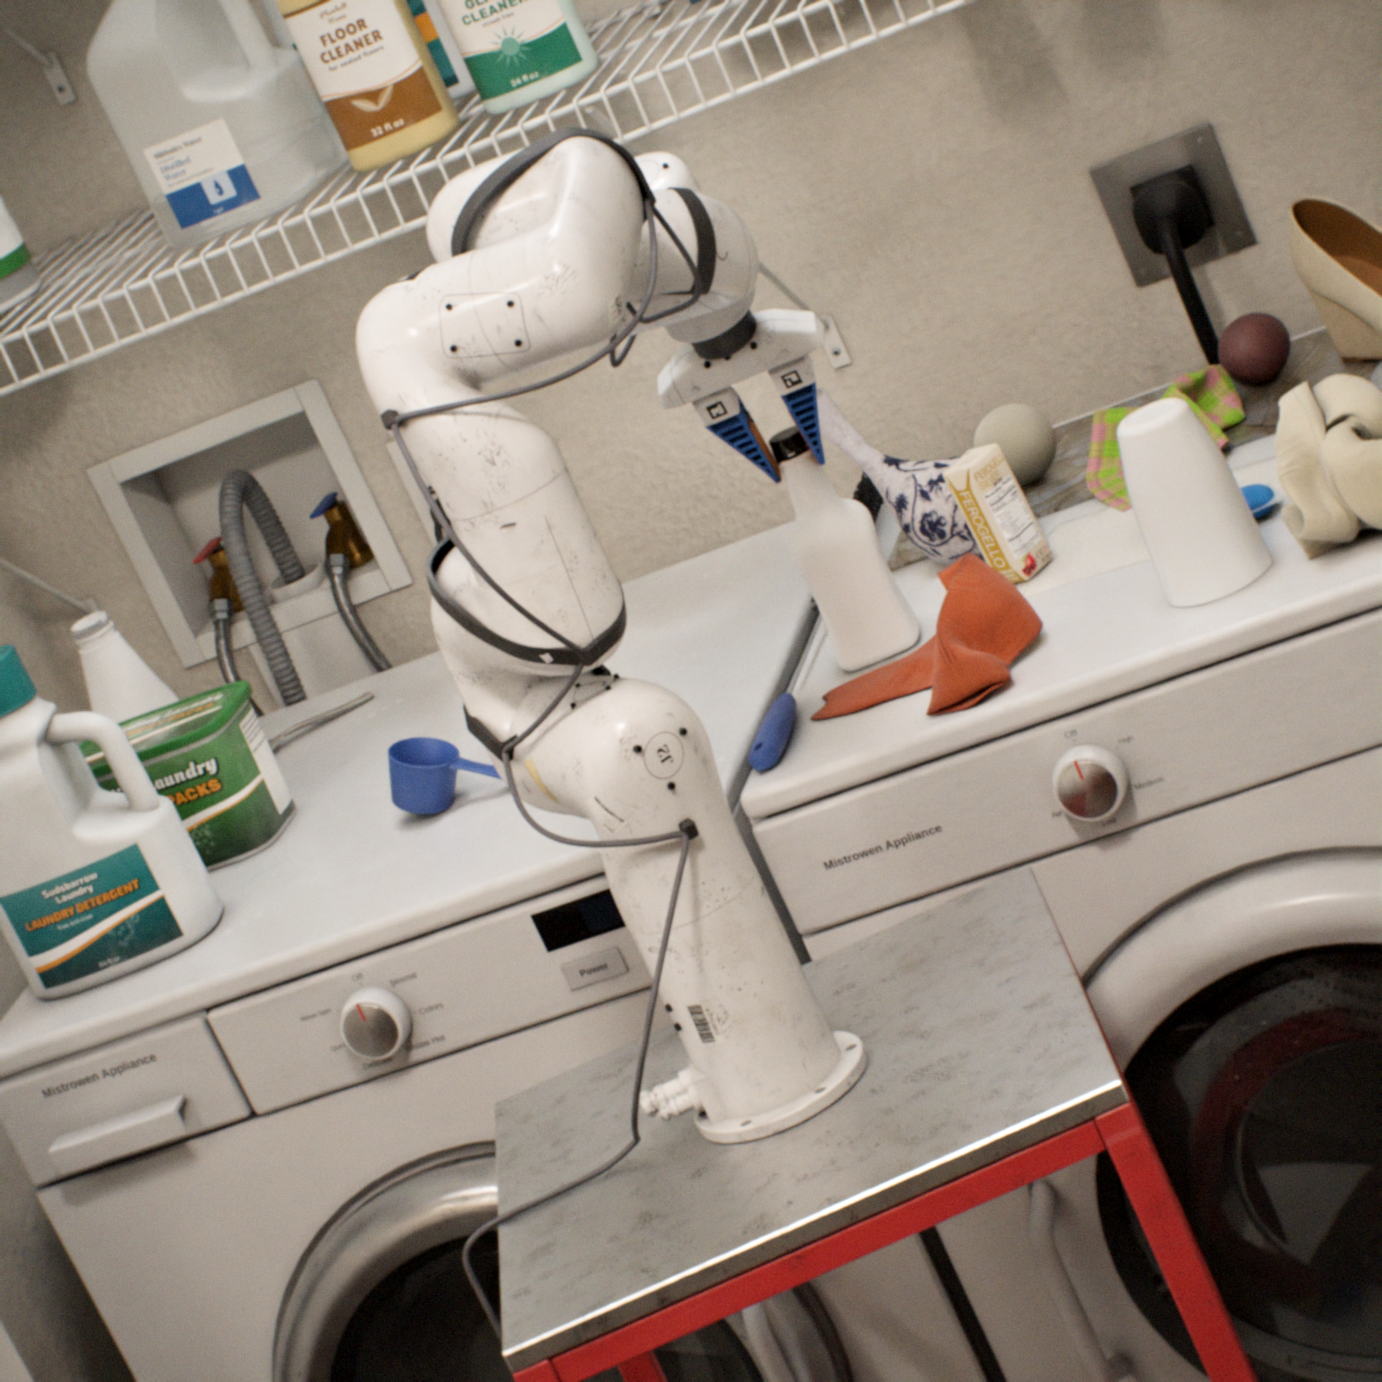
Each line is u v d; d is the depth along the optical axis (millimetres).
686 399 3184
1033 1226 3133
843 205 3761
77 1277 3748
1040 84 3684
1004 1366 3278
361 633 3970
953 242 3755
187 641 4055
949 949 2926
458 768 3392
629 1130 2877
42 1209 3729
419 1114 3291
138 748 3526
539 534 2659
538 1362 2639
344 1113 3304
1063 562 3306
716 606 3618
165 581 4035
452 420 2644
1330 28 3615
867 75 3710
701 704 3378
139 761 3365
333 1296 3317
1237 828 3062
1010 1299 3253
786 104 3735
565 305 2643
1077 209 3721
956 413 3818
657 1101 2822
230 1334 3407
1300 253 3422
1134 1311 3188
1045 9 3657
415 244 3854
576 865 3176
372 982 3248
